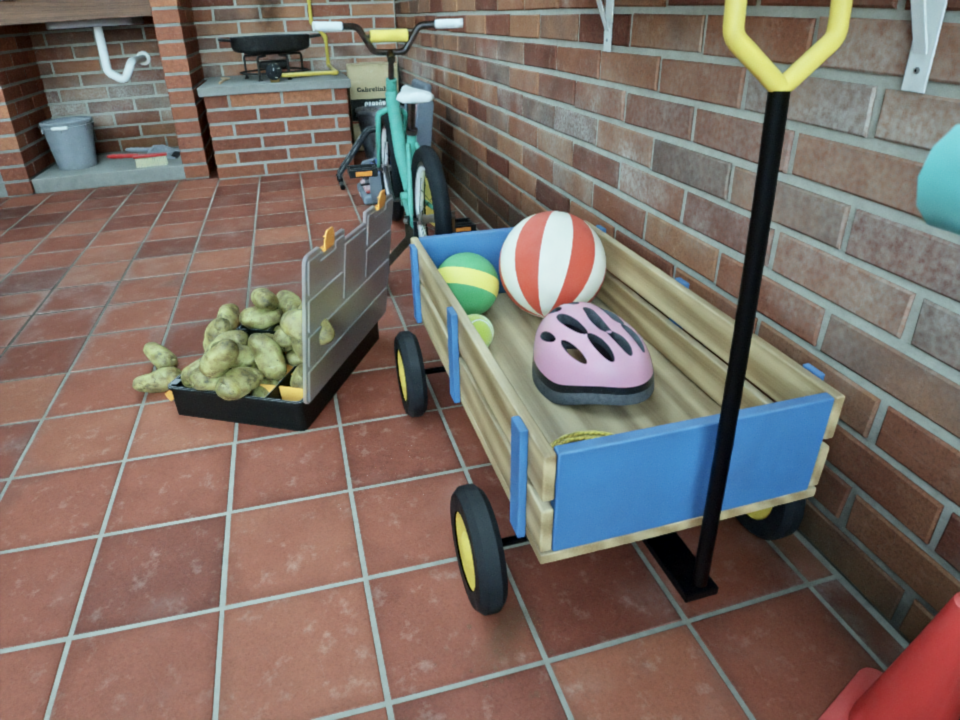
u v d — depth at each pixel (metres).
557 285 1.103
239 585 0.894
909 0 0.657
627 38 1.237
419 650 0.800
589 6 1.362
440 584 0.895
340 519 1.013
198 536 0.980
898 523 0.782
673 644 0.800
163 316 1.709
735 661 0.775
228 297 1.816
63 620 0.837
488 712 0.725
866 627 0.811
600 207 1.464
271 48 3.023
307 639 0.815
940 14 0.620
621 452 0.652
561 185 1.661
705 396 0.969
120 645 0.804
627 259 1.147
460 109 2.520
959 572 0.704
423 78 3.133
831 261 0.827
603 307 1.262
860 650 0.781
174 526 1.000
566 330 0.945
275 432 1.226
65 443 1.198
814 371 0.759
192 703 0.734
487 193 2.347
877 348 0.775
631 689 0.747
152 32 3.302
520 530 0.728
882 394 0.782
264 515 1.022
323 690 0.751
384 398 1.329
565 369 0.926
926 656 0.597
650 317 1.097
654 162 1.210
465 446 1.180
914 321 0.723
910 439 0.744
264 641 0.812
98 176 3.057
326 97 3.100
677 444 0.670
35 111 3.122
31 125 3.057
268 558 0.940
